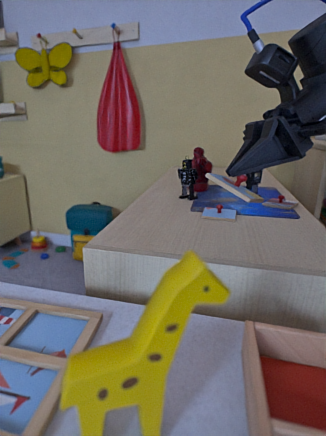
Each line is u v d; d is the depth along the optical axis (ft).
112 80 4.471
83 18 4.476
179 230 1.786
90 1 4.372
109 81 4.459
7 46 4.960
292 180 4.239
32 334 1.053
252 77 1.247
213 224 1.881
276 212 2.076
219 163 4.486
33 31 4.781
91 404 0.612
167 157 4.709
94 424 0.630
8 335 1.023
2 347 0.967
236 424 0.736
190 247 1.535
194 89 4.283
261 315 1.356
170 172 3.986
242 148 1.289
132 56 4.418
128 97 4.483
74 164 5.272
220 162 4.477
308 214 2.045
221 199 2.465
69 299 1.285
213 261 1.373
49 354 0.959
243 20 1.125
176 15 4.077
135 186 5.033
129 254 1.481
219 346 0.996
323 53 1.117
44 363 0.898
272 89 3.981
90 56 4.613
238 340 1.022
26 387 0.838
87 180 5.290
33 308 1.173
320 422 0.715
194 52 4.142
